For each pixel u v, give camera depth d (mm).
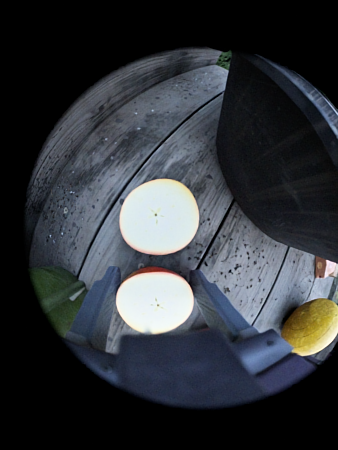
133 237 117
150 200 130
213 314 92
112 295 93
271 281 202
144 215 125
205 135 191
